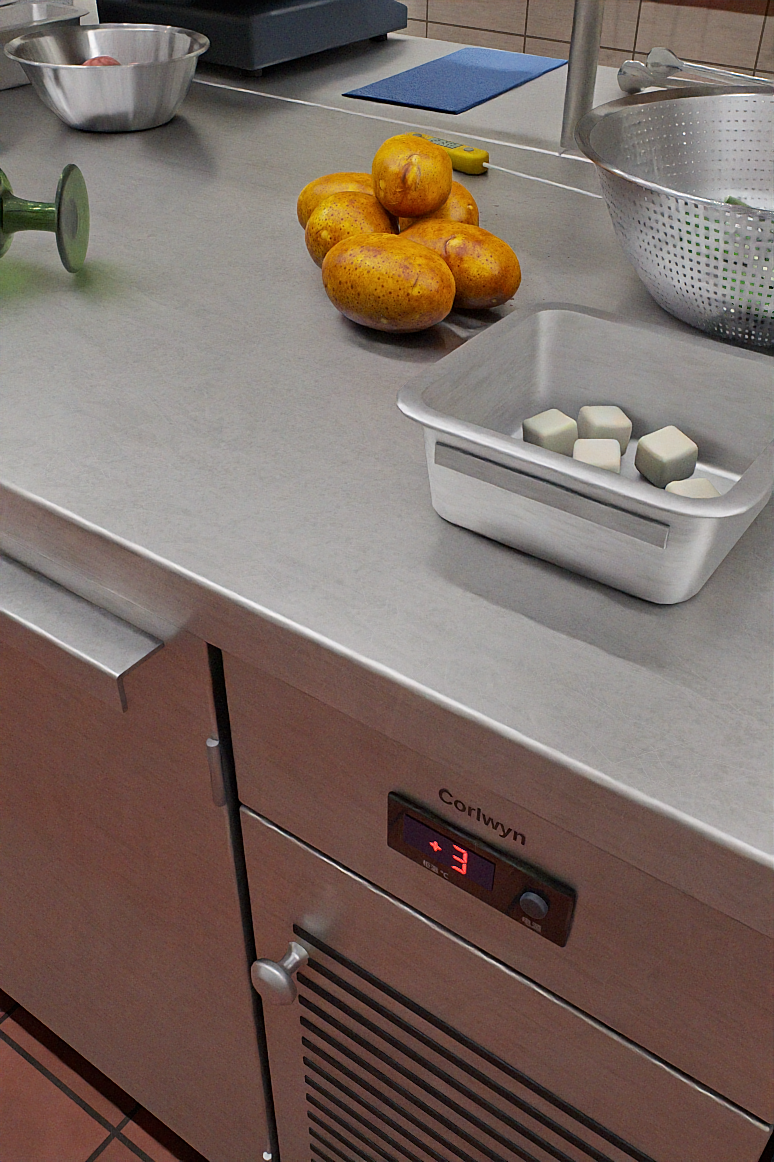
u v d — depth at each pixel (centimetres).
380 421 61.2
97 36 114.4
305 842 58.9
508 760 42.5
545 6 262.0
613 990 48.2
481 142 106.1
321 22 129.9
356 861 56.0
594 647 45.8
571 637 46.3
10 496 55.7
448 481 51.1
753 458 55.4
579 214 89.6
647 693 43.6
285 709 52.6
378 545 51.6
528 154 103.0
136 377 65.2
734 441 55.6
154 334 70.1
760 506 52.7
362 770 51.3
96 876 78.8
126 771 66.3
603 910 45.7
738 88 80.8
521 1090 57.9
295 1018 71.2
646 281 71.8
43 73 101.9
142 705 60.6
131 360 67.1
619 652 45.6
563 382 60.0
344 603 48.0
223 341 69.4
